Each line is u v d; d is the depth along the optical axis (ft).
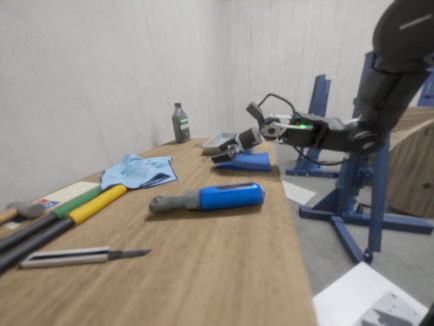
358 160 3.512
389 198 4.141
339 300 1.443
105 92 2.006
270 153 1.800
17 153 1.290
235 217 0.832
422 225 3.556
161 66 3.109
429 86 6.443
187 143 2.725
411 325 1.105
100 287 0.552
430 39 0.689
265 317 0.436
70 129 1.645
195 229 0.775
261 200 0.843
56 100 1.528
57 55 1.529
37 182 1.409
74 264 0.648
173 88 3.545
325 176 6.518
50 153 1.492
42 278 0.603
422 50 0.724
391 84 0.877
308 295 0.475
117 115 2.179
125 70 2.293
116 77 2.153
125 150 2.319
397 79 0.863
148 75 2.758
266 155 1.653
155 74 2.939
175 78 3.619
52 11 1.487
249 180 1.217
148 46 2.745
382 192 2.750
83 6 1.742
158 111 3.044
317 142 1.225
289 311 0.444
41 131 1.428
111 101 2.088
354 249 3.217
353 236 3.721
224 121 8.515
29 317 0.485
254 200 0.841
